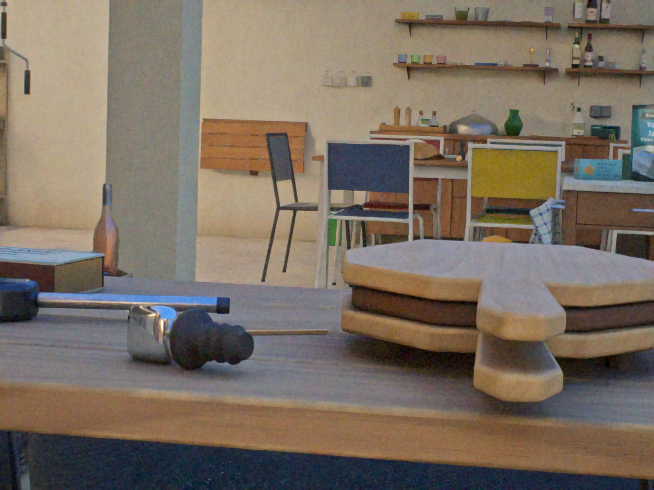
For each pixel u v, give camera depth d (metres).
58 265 0.862
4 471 1.187
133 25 5.723
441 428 0.584
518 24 10.584
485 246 0.797
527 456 0.579
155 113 5.740
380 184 7.903
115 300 0.781
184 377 0.635
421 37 10.910
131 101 5.752
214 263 9.412
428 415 0.585
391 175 7.877
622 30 10.657
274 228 8.515
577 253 0.776
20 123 11.505
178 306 0.783
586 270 0.693
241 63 11.160
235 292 0.923
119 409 0.607
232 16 11.139
